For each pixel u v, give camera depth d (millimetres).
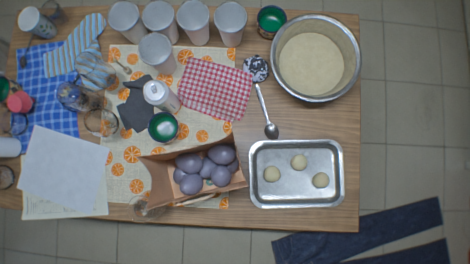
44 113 861
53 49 887
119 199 844
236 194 844
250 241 1650
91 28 877
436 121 1702
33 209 842
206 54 880
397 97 1717
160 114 806
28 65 883
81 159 854
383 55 1741
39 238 1658
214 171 760
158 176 716
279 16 857
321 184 806
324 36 837
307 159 850
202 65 866
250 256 1645
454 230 1643
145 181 848
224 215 839
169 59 772
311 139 856
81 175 850
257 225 836
